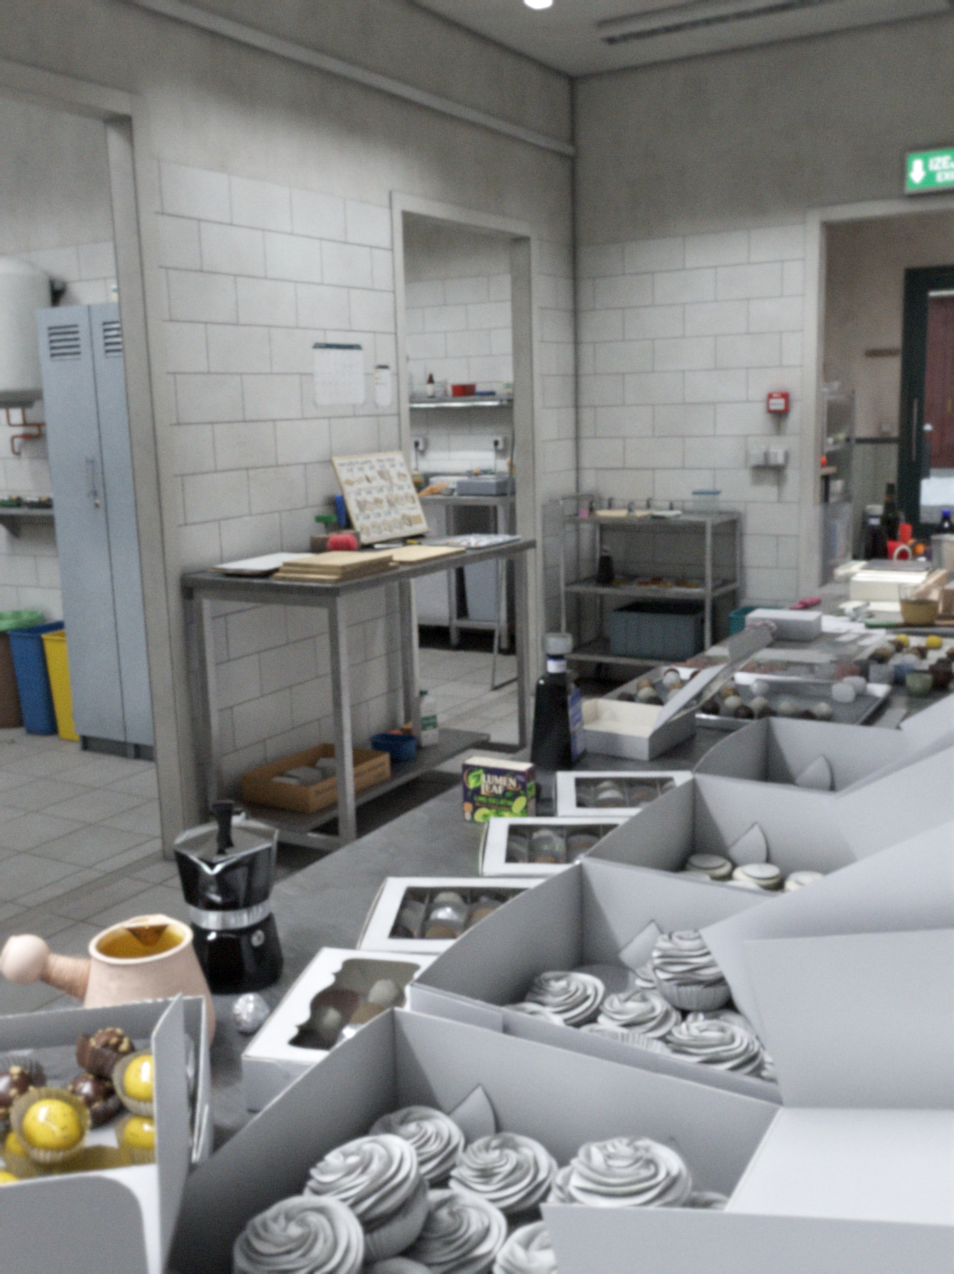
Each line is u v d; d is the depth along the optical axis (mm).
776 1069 667
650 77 5508
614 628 5677
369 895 1247
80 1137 727
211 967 1043
